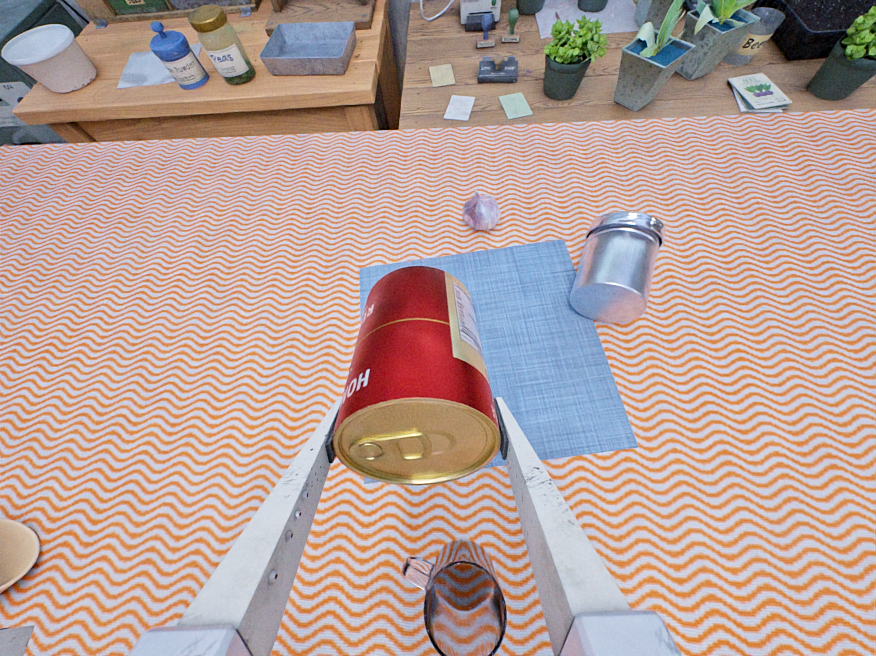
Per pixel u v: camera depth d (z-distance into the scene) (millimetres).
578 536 99
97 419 400
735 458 335
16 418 408
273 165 571
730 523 313
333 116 788
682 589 295
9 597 329
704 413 355
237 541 97
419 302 173
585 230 467
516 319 415
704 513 318
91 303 474
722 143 519
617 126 552
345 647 294
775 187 476
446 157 550
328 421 152
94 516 355
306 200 530
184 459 373
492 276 444
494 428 139
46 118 764
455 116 742
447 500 337
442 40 880
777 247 434
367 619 302
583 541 97
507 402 373
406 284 188
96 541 344
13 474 379
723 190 480
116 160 607
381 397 125
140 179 580
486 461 159
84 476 373
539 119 721
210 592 84
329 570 319
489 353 399
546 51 676
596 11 878
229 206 537
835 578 291
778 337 384
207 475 364
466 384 137
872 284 403
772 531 308
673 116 695
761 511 315
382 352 147
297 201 531
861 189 464
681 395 365
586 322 407
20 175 608
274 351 422
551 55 677
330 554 325
